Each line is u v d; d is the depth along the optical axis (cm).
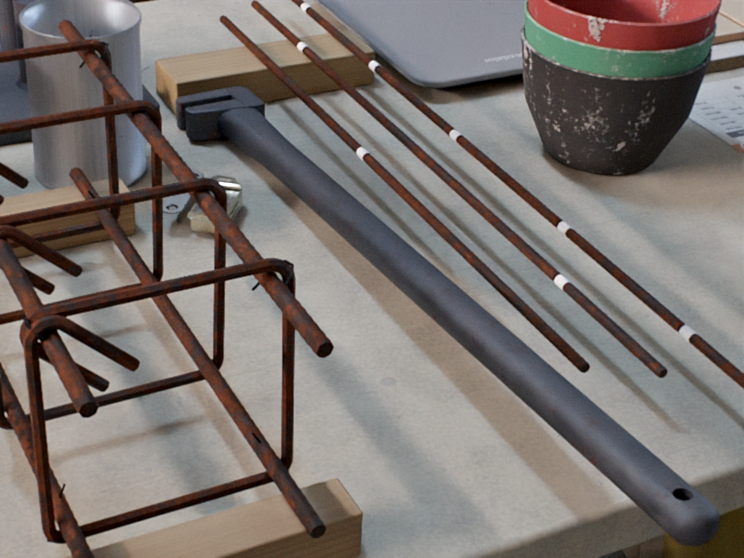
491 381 77.4
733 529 150.5
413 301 78.0
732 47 115.4
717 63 113.6
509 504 69.0
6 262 60.5
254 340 79.5
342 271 86.1
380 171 90.2
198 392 75.3
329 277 85.4
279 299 59.4
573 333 81.7
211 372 70.9
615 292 85.6
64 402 74.0
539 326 76.4
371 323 81.5
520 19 116.6
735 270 88.4
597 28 89.9
